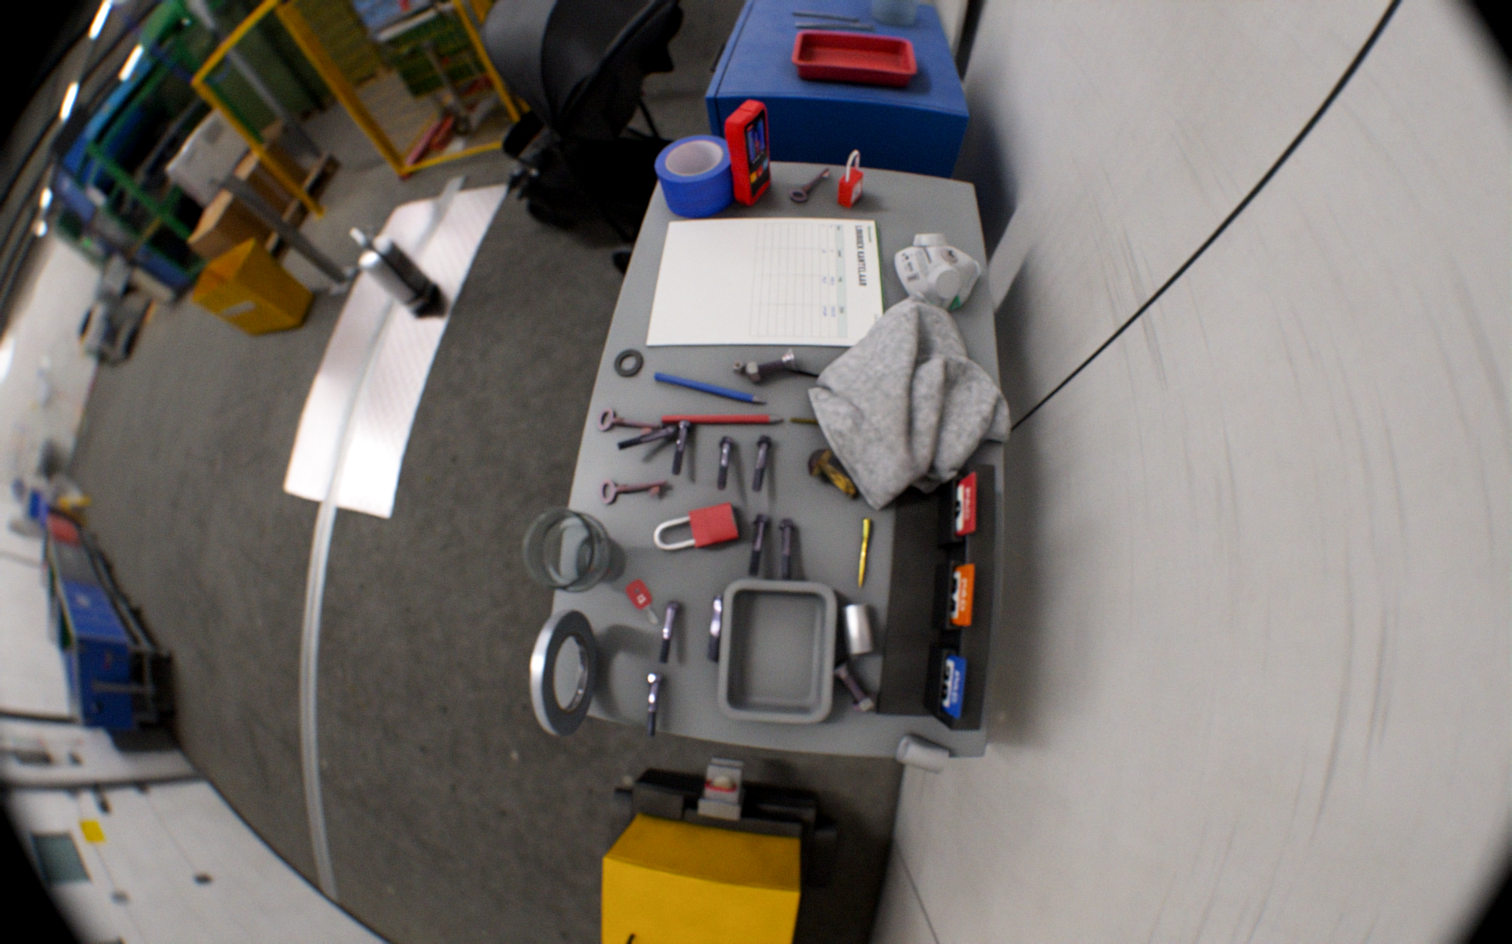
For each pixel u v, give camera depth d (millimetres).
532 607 1383
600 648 488
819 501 521
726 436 532
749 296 591
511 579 1409
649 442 548
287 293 1660
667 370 571
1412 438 108
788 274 597
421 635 1365
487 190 1923
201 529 1534
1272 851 138
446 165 2043
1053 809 460
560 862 1146
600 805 1207
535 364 1612
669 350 579
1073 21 440
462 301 1727
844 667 451
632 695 473
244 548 1486
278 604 1404
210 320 2041
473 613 1382
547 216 1711
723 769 1011
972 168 1053
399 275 1427
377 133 1684
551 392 1577
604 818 1195
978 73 919
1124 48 348
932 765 414
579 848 1163
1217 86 226
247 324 1721
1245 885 144
